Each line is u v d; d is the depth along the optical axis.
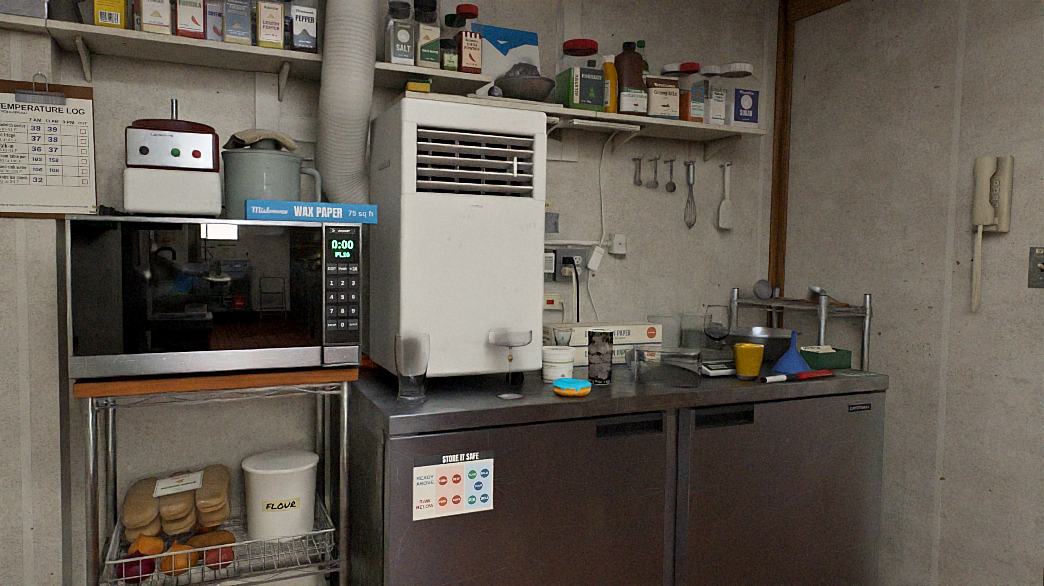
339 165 1.921
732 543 1.937
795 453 2.012
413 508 1.557
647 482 1.810
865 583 2.160
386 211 1.807
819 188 2.714
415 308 1.703
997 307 2.120
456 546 1.605
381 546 1.592
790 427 1.999
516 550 1.668
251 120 2.068
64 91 1.746
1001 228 2.078
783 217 2.862
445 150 1.729
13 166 1.712
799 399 2.010
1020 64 2.057
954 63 2.232
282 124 2.090
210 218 1.685
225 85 2.034
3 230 1.718
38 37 1.724
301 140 2.115
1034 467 2.033
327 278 1.689
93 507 1.559
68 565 1.898
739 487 1.935
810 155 2.752
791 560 2.030
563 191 2.497
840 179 2.626
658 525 1.832
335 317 1.703
